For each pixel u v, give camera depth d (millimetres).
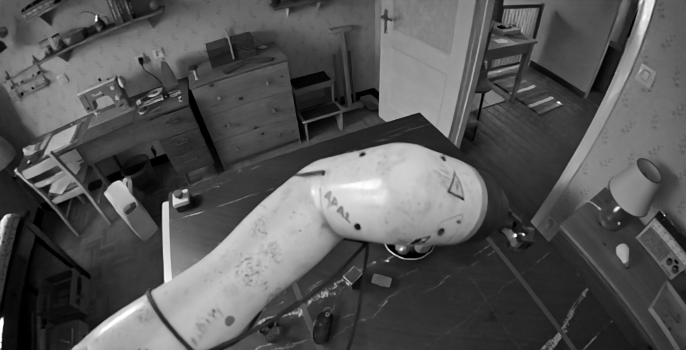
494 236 972
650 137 825
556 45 3100
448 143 1333
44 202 2243
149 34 1885
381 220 253
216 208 1153
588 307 731
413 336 769
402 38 2094
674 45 600
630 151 935
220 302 265
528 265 876
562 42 3000
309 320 827
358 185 273
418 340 759
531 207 1990
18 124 1719
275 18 2229
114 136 1804
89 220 2176
